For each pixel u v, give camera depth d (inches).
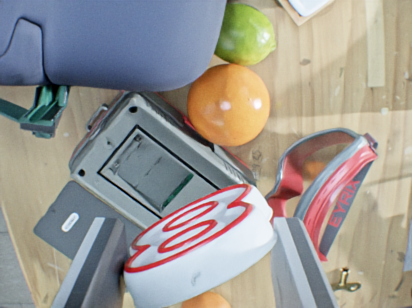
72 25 4.12
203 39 4.71
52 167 18.16
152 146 16.17
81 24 4.14
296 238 4.78
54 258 19.69
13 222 18.87
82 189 18.50
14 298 57.27
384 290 22.33
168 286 4.50
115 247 4.76
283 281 4.60
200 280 4.45
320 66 17.72
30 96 17.02
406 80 18.25
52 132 4.43
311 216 16.82
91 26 4.16
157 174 16.56
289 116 18.35
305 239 4.75
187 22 4.41
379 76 18.08
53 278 20.08
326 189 16.55
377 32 17.39
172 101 17.68
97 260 4.34
